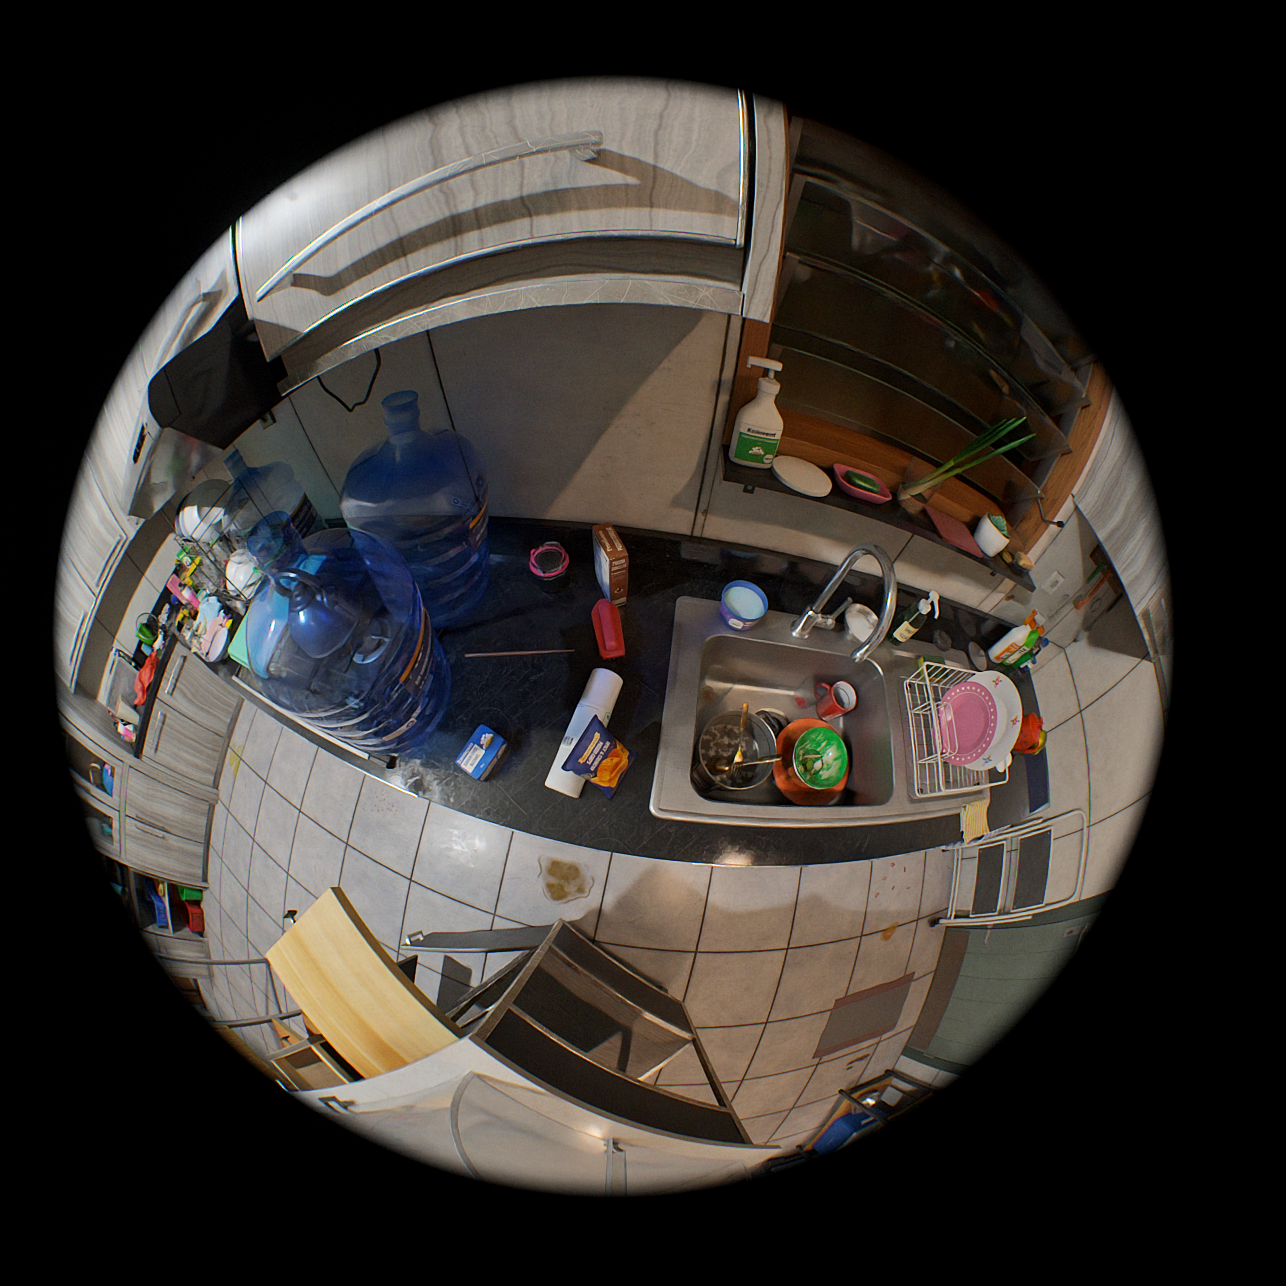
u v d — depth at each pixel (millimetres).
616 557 633
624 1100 169
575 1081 195
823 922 922
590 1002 576
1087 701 351
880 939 804
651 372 438
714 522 679
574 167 52
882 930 830
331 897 341
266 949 589
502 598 784
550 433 565
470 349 419
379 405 510
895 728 590
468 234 90
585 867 1128
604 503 694
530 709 644
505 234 94
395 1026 217
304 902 865
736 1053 596
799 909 974
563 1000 577
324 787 1217
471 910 1007
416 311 148
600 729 518
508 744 603
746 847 501
